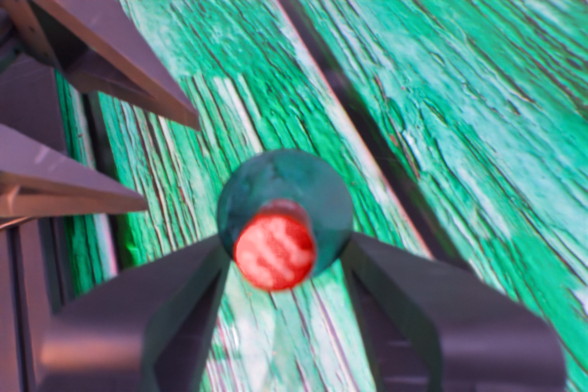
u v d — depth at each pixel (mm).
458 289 83
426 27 381
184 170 345
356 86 361
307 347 273
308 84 368
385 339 110
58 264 302
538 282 273
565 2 368
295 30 399
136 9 441
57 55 168
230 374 271
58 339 75
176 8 434
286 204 89
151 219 328
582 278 271
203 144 354
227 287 297
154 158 354
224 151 348
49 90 337
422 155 324
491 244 287
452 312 74
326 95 360
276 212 75
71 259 322
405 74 360
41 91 338
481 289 82
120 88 160
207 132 359
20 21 158
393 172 321
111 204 137
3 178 122
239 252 73
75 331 76
